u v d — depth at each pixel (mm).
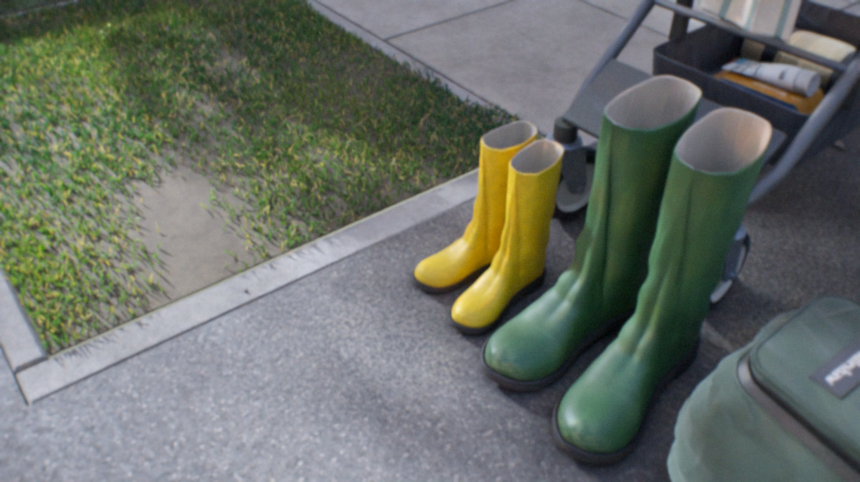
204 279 1210
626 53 1870
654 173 936
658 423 996
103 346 1099
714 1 1085
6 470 936
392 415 1004
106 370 1063
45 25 1961
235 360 1079
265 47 1869
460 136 1555
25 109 1621
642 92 965
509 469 941
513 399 1026
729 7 1076
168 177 1434
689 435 816
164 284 1200
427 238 1297
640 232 999
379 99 1676
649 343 963
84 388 1038
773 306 1170
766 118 1140
